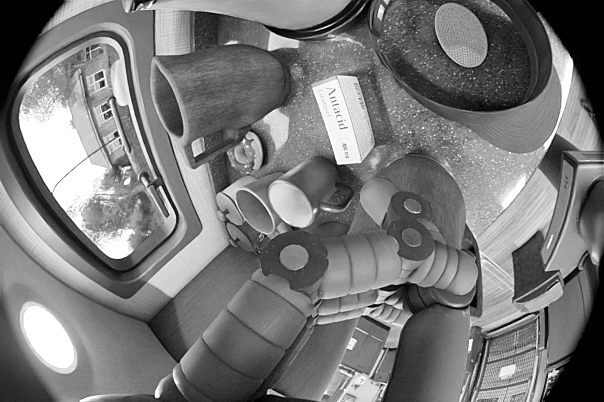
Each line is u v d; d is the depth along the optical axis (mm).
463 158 157
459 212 120
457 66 100
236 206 381
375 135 217
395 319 69
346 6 102
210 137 382
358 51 157
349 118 161
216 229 617
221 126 196
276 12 97
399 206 67
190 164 208
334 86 147
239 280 641
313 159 282
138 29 103
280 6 88
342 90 149
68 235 157
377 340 2222
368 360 1993
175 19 144
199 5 60
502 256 762
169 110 183
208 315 527
